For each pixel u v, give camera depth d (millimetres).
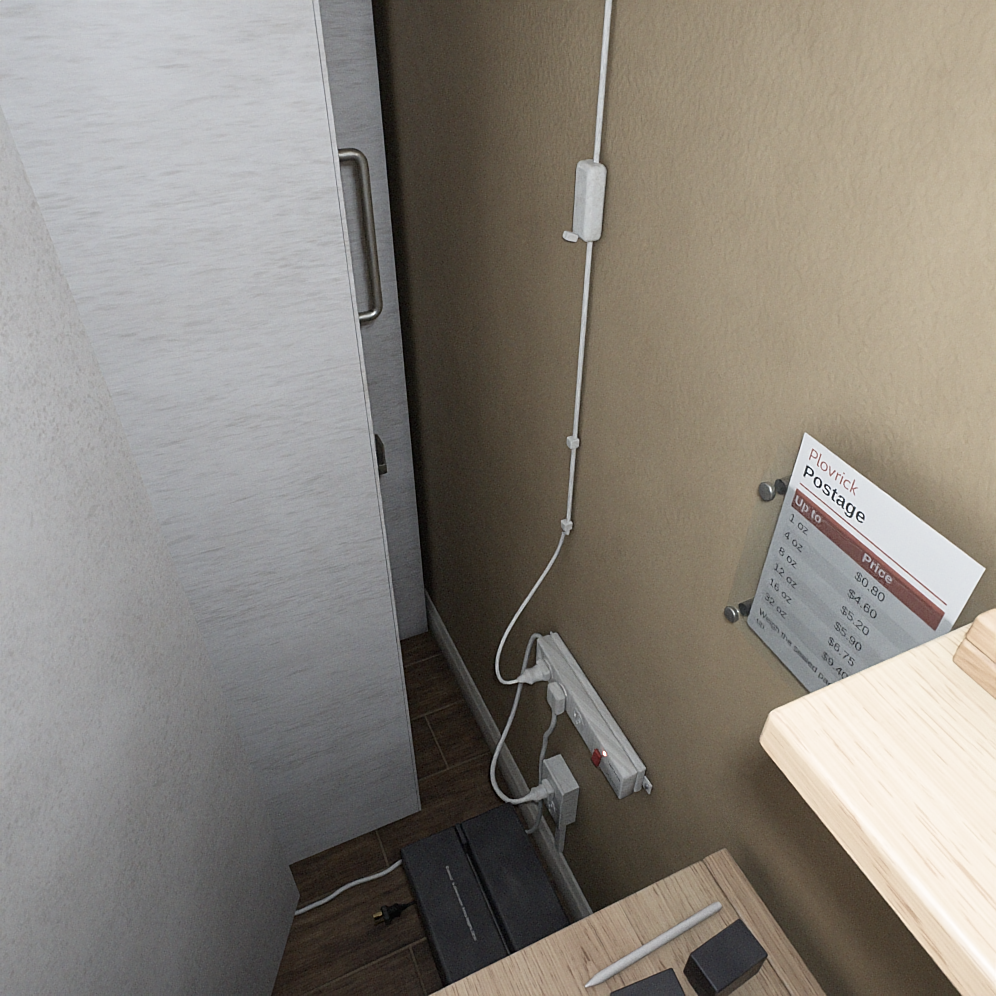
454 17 910
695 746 838
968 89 384
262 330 811
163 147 675
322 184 749
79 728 706
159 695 848
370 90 1170
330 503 984
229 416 853
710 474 677
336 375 879
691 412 678
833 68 452
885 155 436
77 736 703
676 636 812
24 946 649
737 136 538
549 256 849
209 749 984
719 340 616
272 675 1127
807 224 501
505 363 1053
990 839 216
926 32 396
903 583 466
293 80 686
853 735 241
